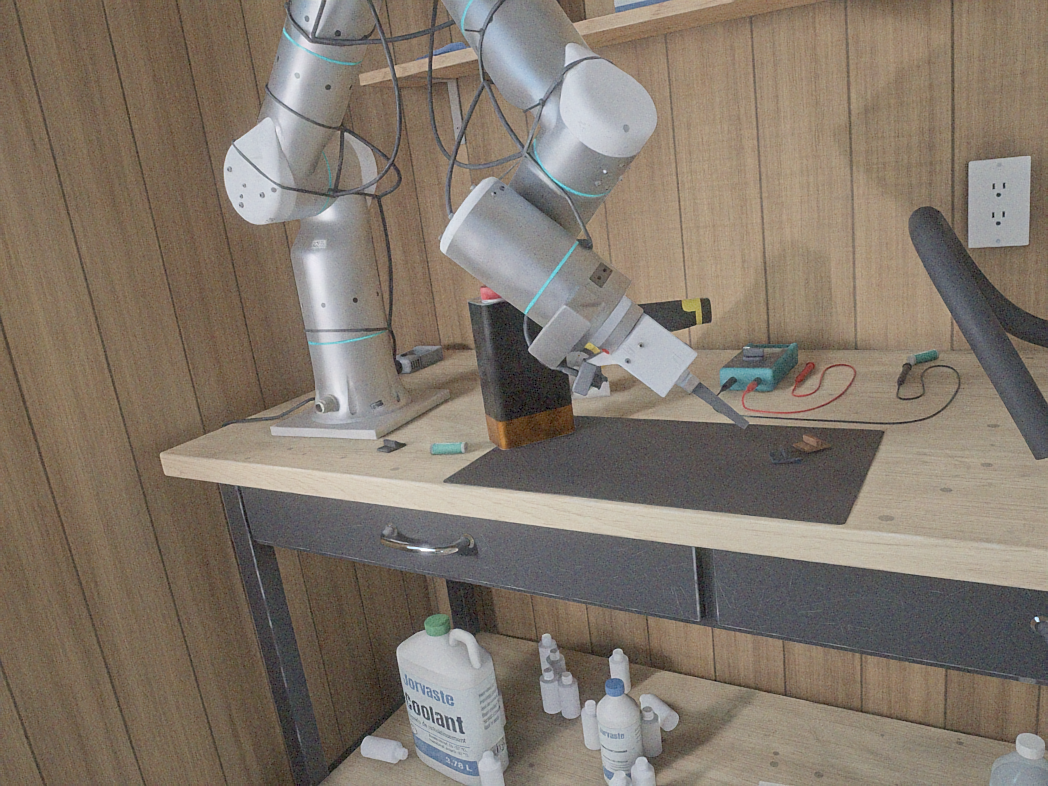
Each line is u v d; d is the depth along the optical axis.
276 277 1.549
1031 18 1.054
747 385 1.151
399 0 1.537
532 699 1.585
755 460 0.899
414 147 1.620
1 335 1.126
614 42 1.329
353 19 0.971
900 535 0.697
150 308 1.324
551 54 0.812
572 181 0.830
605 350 0.867
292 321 1.587
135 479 1.310
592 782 1.349
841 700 1.496
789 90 1.235
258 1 1.489
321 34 0.973
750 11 1.187
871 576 0.777
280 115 1.041
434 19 1.042
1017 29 1.066
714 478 0.865
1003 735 1.357
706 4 1.107
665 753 1.392
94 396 1.246
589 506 0.855
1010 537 0.665
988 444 0.858
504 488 0.917
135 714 1.318
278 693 1.378
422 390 1.347
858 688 1.471
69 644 1.221
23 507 1.159
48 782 1.196
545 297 0.832
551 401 1.051
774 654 1.540
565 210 0.866
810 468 0.857
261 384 1.526
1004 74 1.088
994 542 0.661
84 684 1.243
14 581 1.150
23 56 1.137
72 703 1.227
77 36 1.203
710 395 0.834
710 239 1.368
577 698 1.510
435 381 1.459
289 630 1.363
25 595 1.163
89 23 1.218
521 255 0.822
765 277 1.339
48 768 1.196
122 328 1.283
